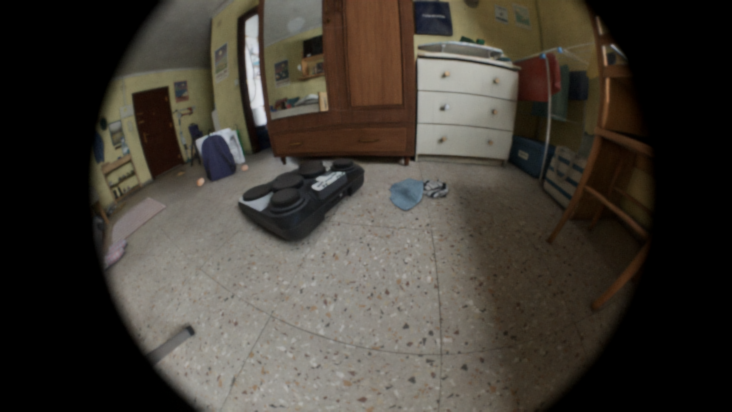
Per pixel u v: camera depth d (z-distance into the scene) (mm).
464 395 126
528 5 582
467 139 1068
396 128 1013
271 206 495
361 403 140
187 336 145
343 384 174
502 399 89
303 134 1152
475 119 989
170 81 1675
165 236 467
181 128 2384
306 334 265
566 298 209
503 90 838
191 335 159
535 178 902
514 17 731
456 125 1043
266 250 490
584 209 416
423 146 1164
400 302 339
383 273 418
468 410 96
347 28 751
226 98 1708
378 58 825
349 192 774
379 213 673
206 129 3164
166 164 2111
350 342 256
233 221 634
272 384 147
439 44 837
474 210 644
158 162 1879
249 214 567
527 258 377
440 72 898
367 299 351
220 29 1159
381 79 885
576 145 708
